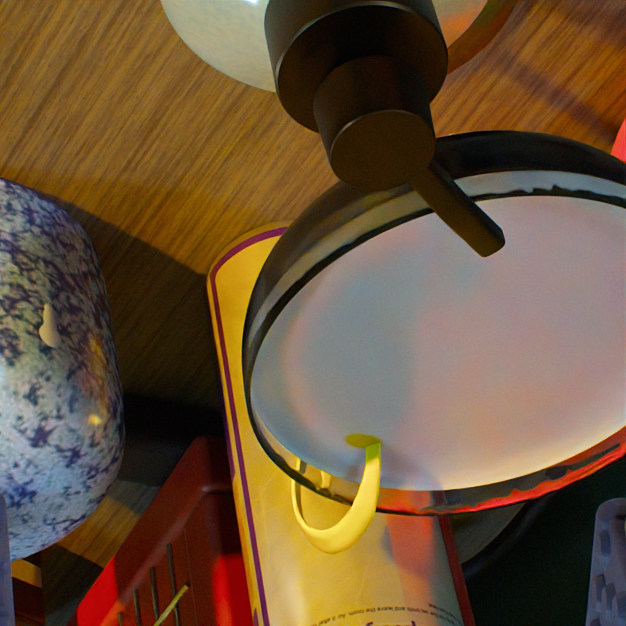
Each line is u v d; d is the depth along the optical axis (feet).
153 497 2.147
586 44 1.742
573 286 1.332
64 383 1.597
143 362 1.967
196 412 2.025
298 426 1.394
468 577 2.163
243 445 1.702
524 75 1.758
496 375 1.392
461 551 2.347
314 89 1.051
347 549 1.444
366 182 1.019
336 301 1.298
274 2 1.054
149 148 1.741
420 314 1.324
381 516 1.603
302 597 1.558
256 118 1.737
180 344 1.956
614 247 1.308
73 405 1.605
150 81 1.680
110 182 1.764
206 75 1.687
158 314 1.915
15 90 1.660
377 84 0.993
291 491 1.628
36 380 1.578
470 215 1.072
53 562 2.207
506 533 2.184
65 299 1.654
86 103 1.686
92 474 1.661
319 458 1.423
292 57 1.031
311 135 1.766
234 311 1.795
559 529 2.328
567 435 1.464
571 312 1.353
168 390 2.008
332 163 1.003
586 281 1.330
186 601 2.050
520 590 2.363
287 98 1.053
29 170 1.734
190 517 1.914
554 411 1.439
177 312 1.918
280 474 1.645
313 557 1.576
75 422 1.612
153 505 2.008
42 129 1.700
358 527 1.427
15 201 1.699
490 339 1.359
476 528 2.315
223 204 1.813
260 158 1.776
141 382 1.990
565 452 1.473
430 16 1.036
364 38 1.030
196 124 1.729
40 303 1.623
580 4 1.704
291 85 1.046
